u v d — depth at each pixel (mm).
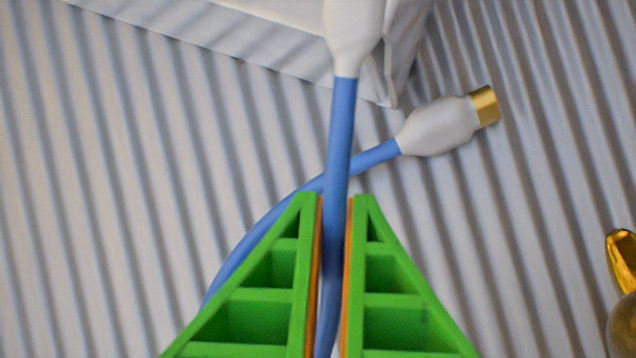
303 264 223
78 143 331
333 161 228
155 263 323
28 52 338
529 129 317
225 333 220
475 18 324
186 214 324
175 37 330
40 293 325
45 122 333
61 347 322
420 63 324
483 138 318
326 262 241
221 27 294
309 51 285
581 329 307
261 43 296
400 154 312
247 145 325
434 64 323
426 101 322
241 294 217
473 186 316
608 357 305
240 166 325
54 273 325
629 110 315
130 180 328
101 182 328
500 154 317
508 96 320
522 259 312
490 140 318
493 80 321
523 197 314
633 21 319
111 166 329
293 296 216
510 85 320
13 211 330
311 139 324
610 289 308
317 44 274
